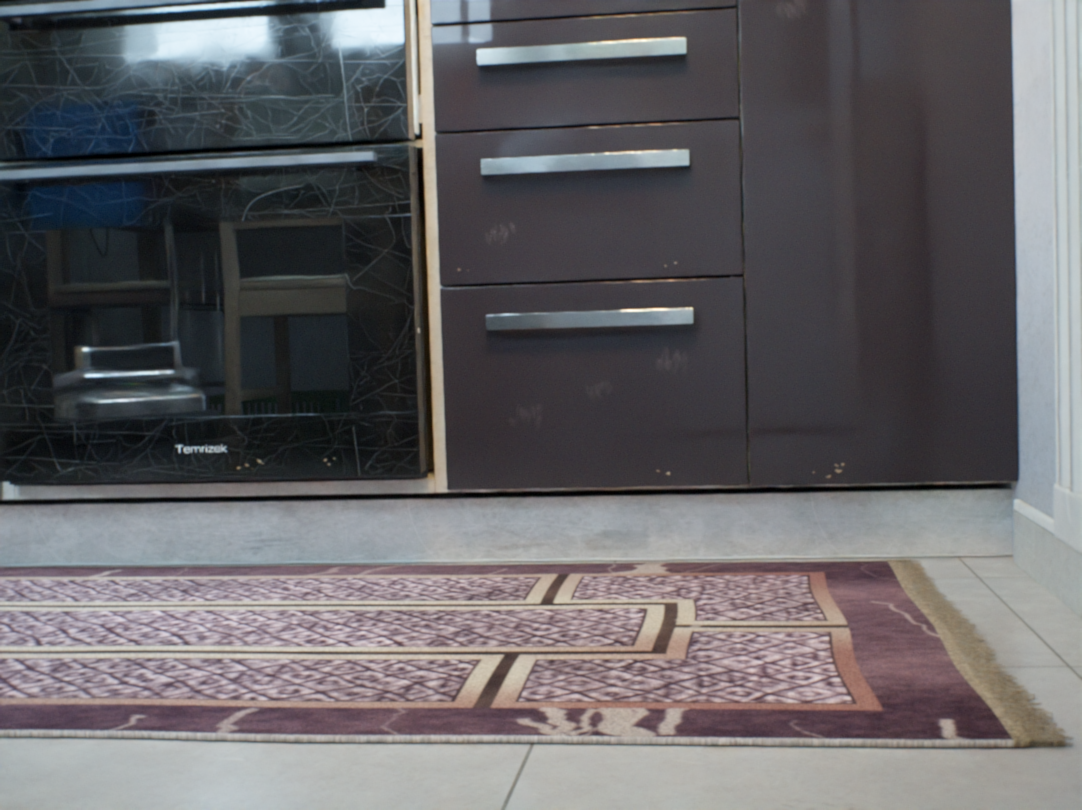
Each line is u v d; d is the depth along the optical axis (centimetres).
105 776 102.2
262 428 186.7
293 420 186.0
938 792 93.0
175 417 188.2
